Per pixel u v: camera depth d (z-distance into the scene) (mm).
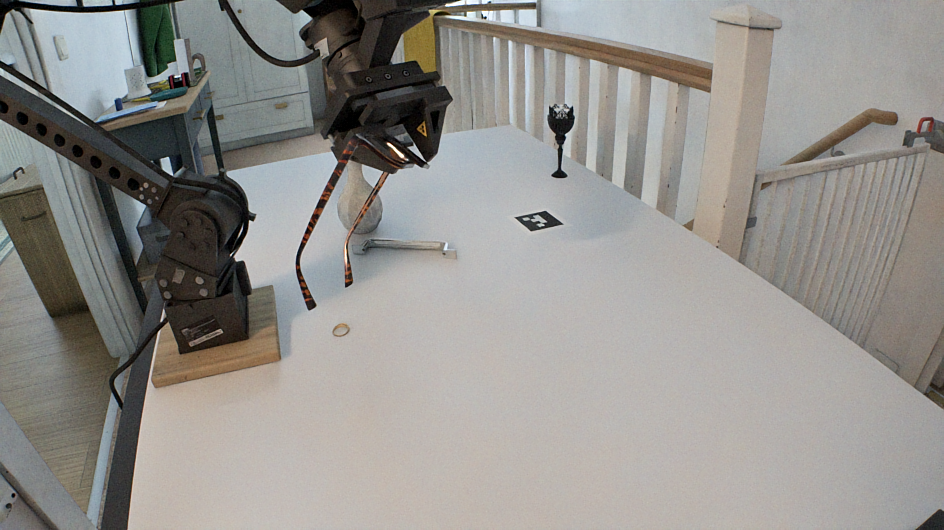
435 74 484
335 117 446
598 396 538
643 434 489
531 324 652
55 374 1579
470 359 598
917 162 1241
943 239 1208
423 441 493
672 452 466
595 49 1105
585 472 454
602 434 493
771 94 1720
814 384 526
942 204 1192
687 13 1995
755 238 1970
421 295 715
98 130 454
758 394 523
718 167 846
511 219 914
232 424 508
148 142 1565
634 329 635
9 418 800
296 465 465
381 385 563
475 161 1185
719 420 496
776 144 1761
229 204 554
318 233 891
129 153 478
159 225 1780
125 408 523
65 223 1414
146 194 520
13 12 1105
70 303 1904
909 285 1345
